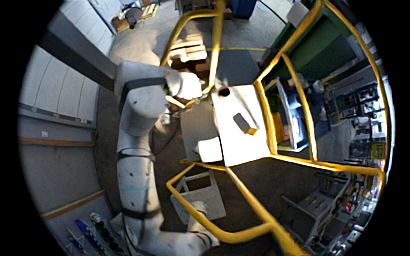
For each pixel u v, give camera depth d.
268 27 1.741
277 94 0.933
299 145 0.547
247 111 0.730
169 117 1.375
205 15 0.201
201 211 0.650
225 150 0.700
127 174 0.193
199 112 0.974
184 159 1.265
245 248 1.175
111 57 1.601
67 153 0.709
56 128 0.507
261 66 1.498
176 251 0.131
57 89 0.453
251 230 0.142
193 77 0.415
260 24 1.743
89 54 0.189
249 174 1.373
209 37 1.626
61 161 0.542
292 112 0.571
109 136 1.407
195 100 0.434
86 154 1.152
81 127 1.065
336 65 0.508
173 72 0.303
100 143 1.389
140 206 0.171
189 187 1.348
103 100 1.478
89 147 1.266
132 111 0.186
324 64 0.587
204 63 1.308
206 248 0.236
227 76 1.453
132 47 1.615
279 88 0.579
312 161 0.317
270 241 1.178
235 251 1.167
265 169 1.380
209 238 0.310
